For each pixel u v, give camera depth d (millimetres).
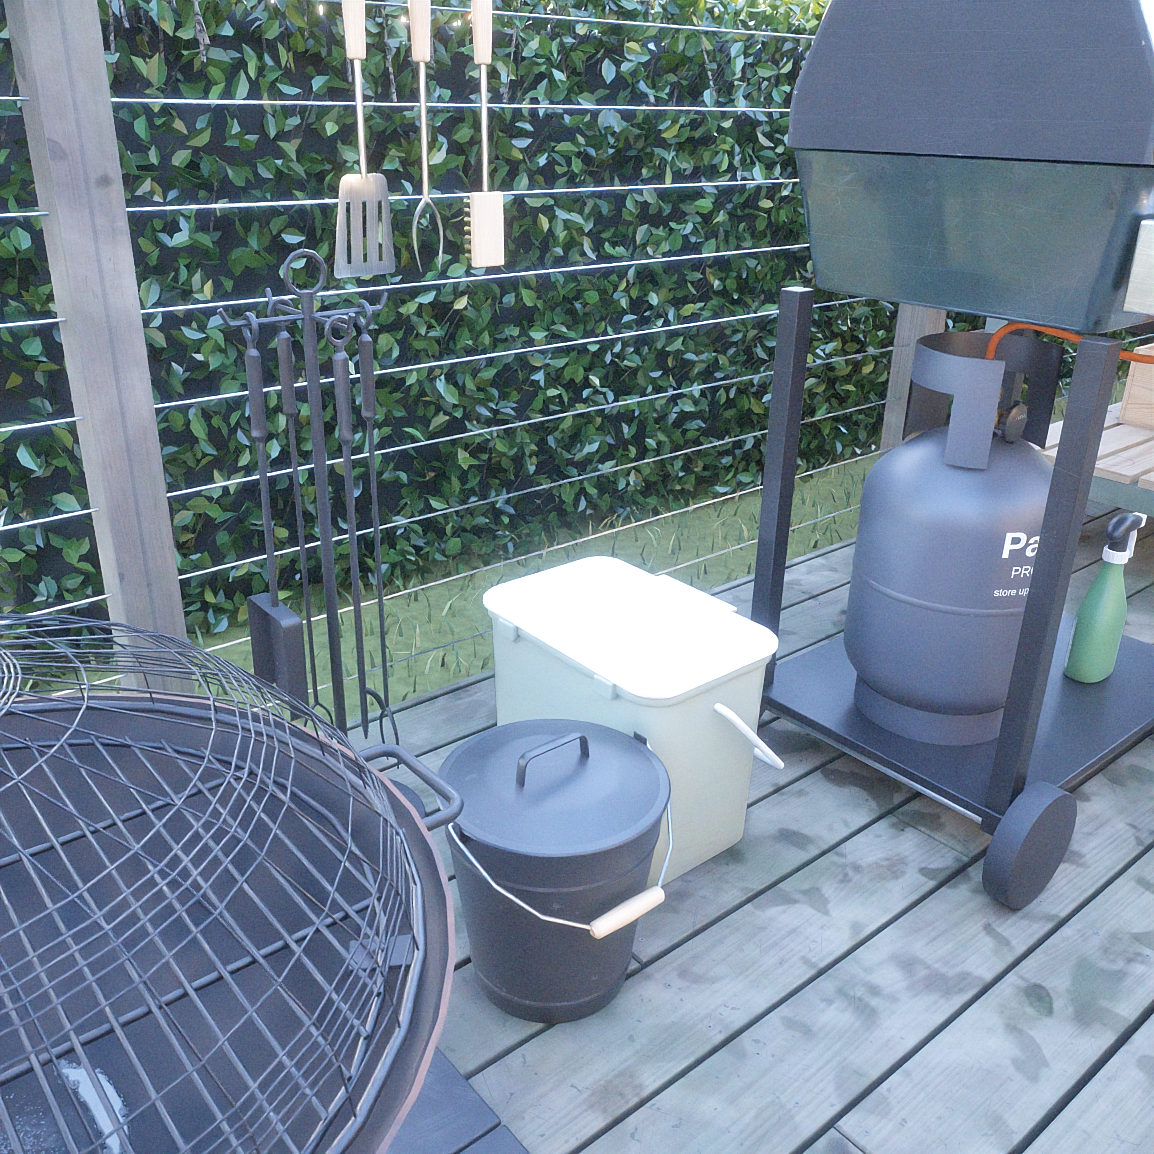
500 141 1970
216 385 1904
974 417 1246
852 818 1423
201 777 832
